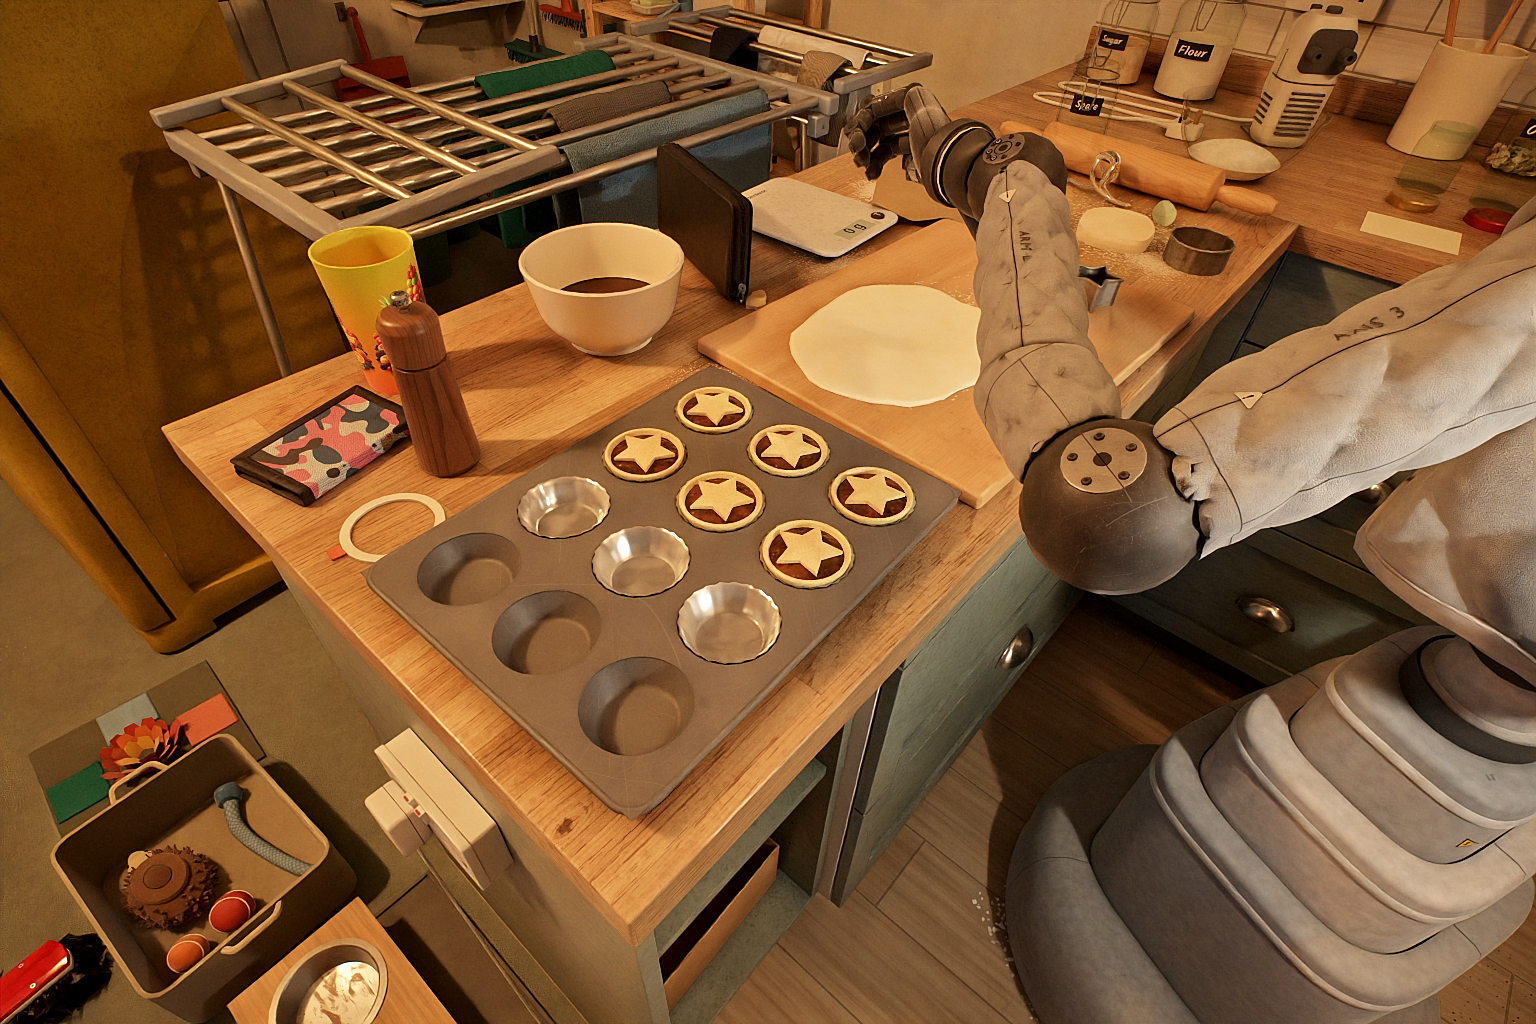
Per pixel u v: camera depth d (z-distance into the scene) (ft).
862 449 2.117
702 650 1.692
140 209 4.035
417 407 1.922
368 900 4.122
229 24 7.474
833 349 2.480
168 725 4.791
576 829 1.403
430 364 1.862
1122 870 3.513
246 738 4.747
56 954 3.665
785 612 1.697
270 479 1.969
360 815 4.449
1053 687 5.249
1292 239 3.559
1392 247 3.361
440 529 1.841
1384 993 2.609
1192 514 1.233
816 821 3.330
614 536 1.847
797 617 1.688
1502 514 1.738
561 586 1.728
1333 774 2.692
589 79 4.438
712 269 2.830
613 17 7.180
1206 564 4.788
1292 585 4.493
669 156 2.885
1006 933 4.116
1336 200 3.731
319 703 4.962
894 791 3.418
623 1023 2.734
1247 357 1.271
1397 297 1.202
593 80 4.456
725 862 2.719
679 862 1.367
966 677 3.421
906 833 4.487
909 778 3.715
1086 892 3.688
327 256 2.171
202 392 4.671
